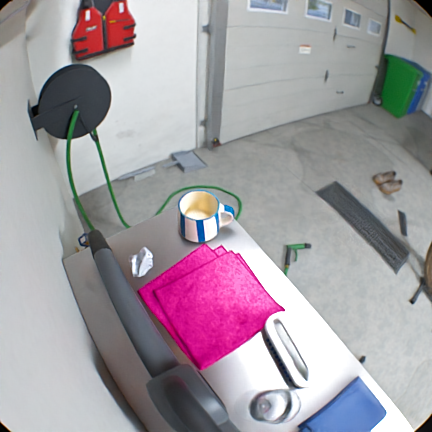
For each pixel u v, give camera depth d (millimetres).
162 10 1247
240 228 624
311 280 1524
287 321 412
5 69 398
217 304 498
